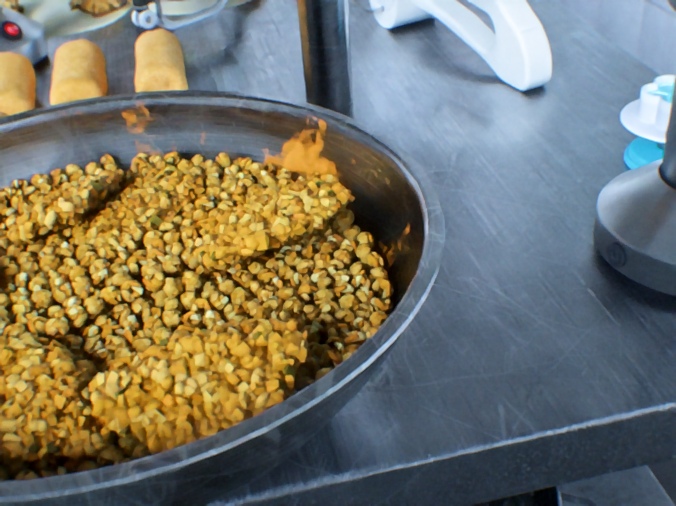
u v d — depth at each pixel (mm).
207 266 420
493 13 712
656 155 591
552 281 503
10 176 497
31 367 346
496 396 430
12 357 358
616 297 487
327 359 362
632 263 484
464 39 761
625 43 2162
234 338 328
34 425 327
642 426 421
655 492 784
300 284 413
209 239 410
